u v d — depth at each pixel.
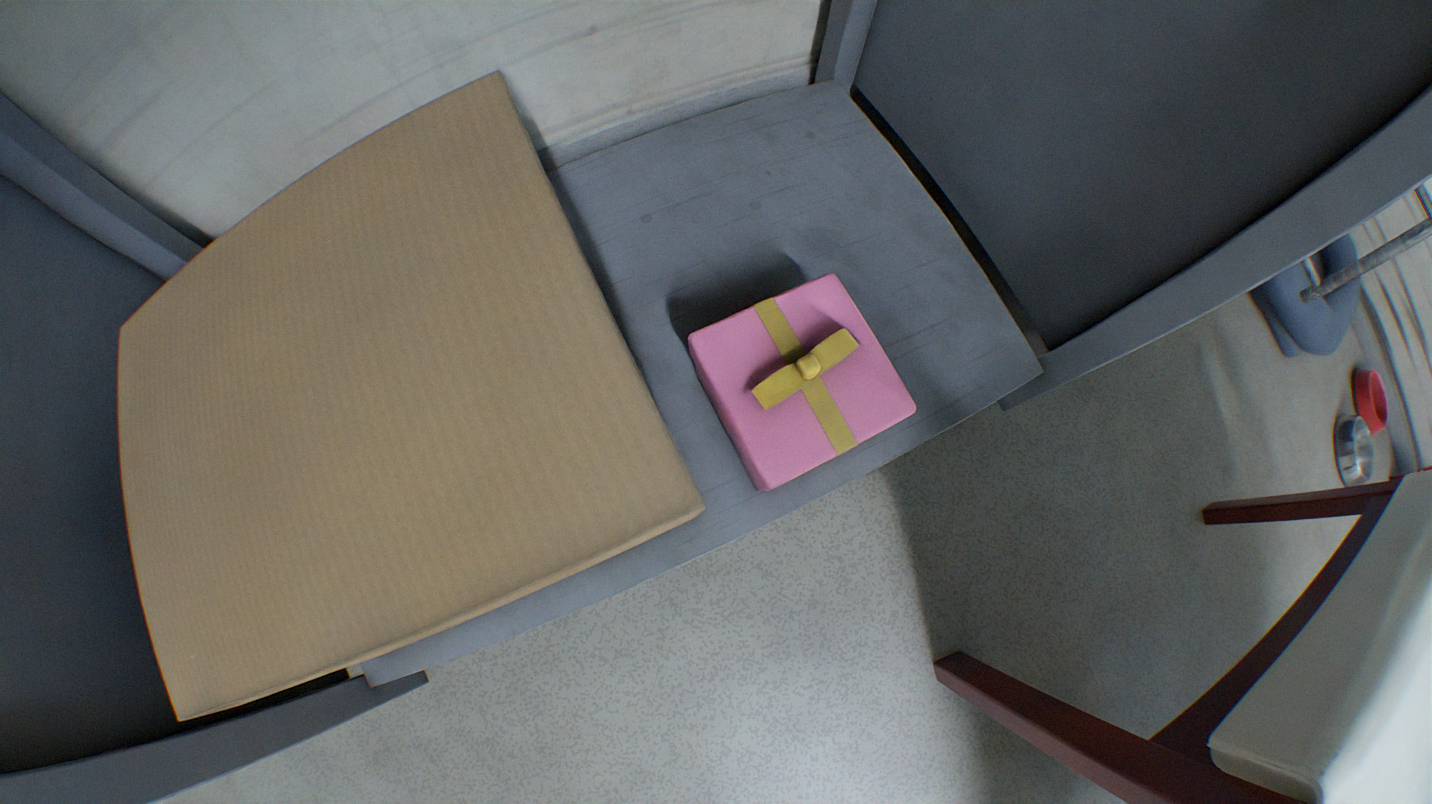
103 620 0.179
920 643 0.552
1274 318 0.648
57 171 0.171
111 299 0.269
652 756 0.516
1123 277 0.390
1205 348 0.656
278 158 0.398
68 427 0.198
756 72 0.642
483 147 0.269
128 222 0.272
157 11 0.175
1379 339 0.607
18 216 0.145
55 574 0.149
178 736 0.179
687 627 0.557
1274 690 0.169
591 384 0.233
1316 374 0.653
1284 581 0.549
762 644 0.553
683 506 0.220
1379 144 0.099
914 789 0.502
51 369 0.187
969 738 0.518
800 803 0.501
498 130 0.272
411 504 0.218
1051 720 0.322
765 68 0.640
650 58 0.548
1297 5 0.114
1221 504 0.558
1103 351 0.415
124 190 0.280
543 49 0.469
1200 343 0.658
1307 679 0.153
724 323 0.411
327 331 0.239
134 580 0.225
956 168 0.545
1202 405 0.630
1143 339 0.361
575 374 0.234
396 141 0.272
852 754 0.517
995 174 0.491
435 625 0.204
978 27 0.392
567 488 0.222
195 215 0.376
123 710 0.159
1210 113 0.228
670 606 0.563
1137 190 0.331
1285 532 0.572
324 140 0.419
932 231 0.552
